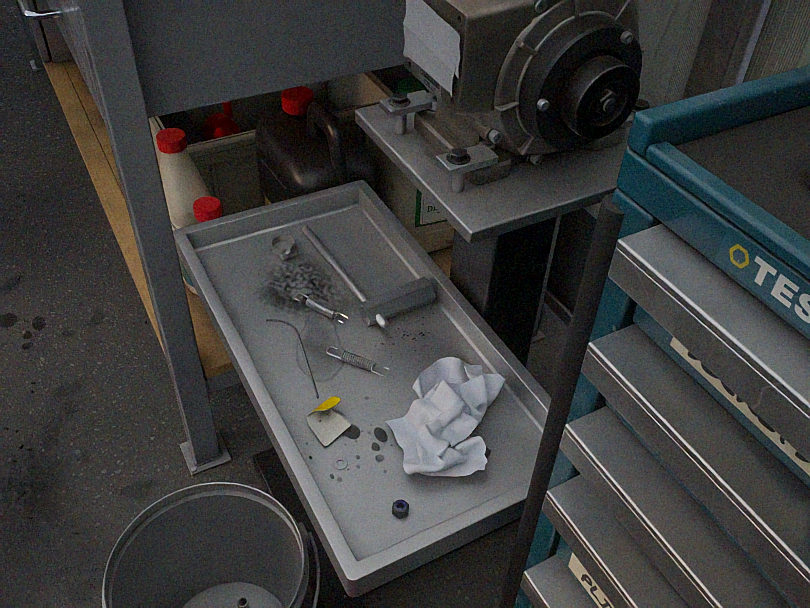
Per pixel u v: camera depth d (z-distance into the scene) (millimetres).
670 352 367
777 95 359
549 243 729
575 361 430
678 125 337
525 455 659
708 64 923
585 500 464
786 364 284
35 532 1095
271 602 1028
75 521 1110
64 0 801
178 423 1245
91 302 1445
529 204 594
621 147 660
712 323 300
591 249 384
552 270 1432
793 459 318
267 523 954
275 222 874
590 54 559
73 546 1082
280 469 1129
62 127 1896
